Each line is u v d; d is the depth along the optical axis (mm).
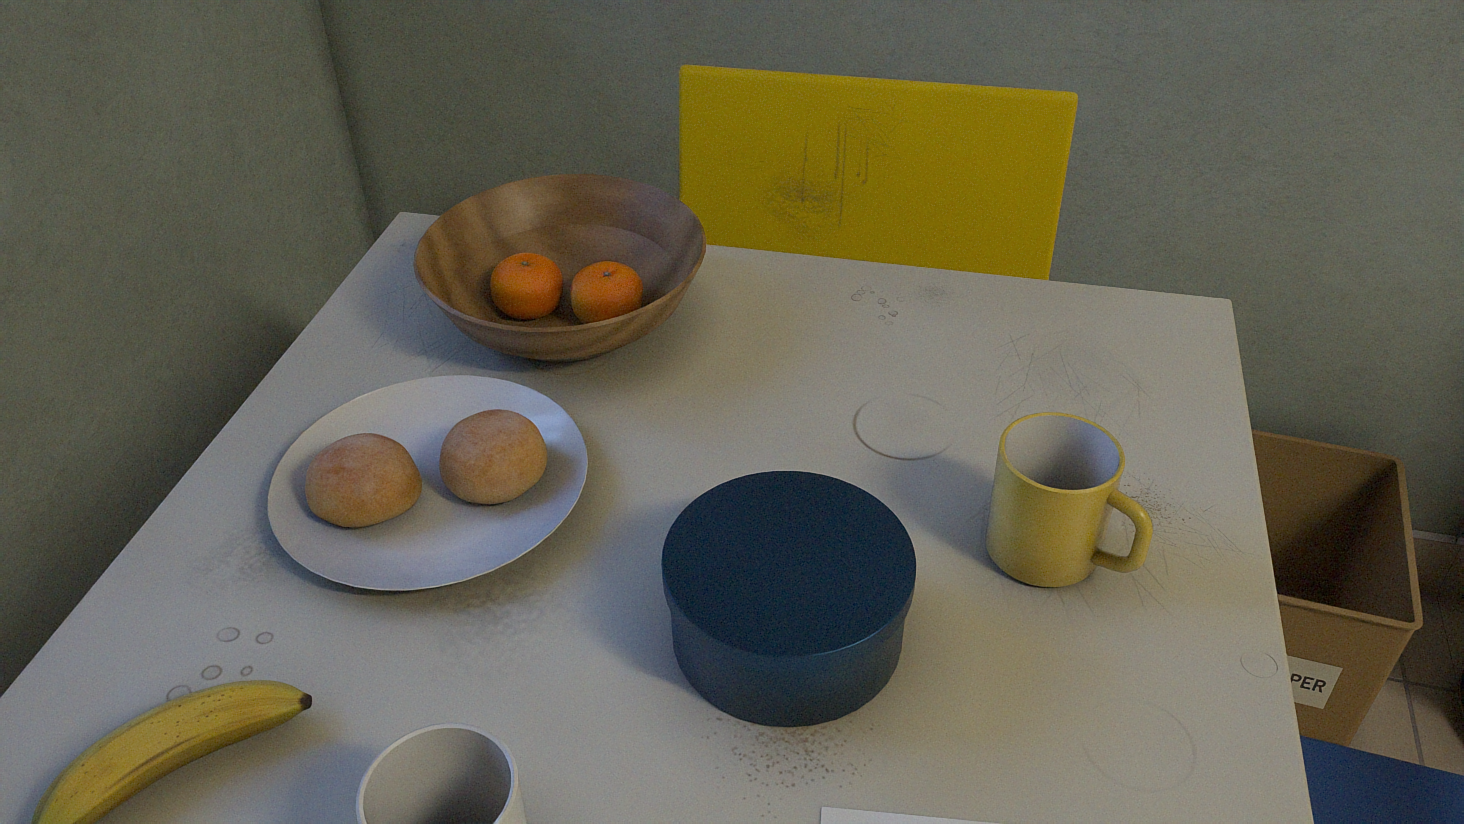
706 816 711
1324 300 1568
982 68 1491
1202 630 810
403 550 872
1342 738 1562
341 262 1819
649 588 846
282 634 820
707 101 1283
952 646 803
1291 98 1423
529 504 900
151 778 725
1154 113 1473
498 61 1652
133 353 1413
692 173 1326
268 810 720
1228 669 786
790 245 1344
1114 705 766
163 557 876
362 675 793
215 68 1479
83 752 718
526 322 1073
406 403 983
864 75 1534
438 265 1056
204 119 1473
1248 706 764
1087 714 761
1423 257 1501
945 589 841
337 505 866
